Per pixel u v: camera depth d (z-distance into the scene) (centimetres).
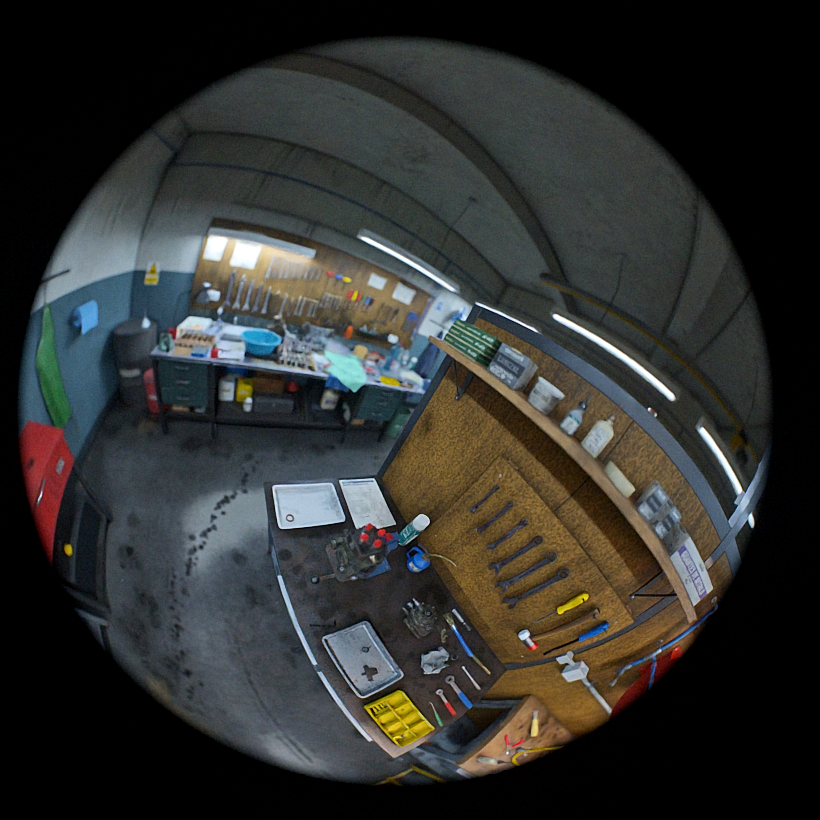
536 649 32.3
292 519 74.6
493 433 70.3
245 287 176.1
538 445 57.1
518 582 49.1
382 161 117.0
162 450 120.6
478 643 50.7
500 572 55.2
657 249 36.9
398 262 243.9
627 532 29.1
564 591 36.1
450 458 84.2
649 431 29.6
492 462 69.4
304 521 77.4
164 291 120.2
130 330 92.0
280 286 196.9
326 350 240.3
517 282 307.0
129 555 41.6
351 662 35.7
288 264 185.1
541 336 57.5
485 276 313.9
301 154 99.5
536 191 81.4
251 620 70.4
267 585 97.6
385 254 229.6
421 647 46.8
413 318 308.1
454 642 50.5
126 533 50.1
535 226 122.1
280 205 136.4
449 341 69.1
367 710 18.6
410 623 53.6
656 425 27.9
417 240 231.5
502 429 67.7
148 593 34.8
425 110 35.9
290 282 199.7
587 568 33.5
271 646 61.4
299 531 72.8
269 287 190.9
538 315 299.0
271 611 83.1
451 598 70.0
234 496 138.8
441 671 37.7
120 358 88.6
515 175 76.5
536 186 75.9
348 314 260.0
